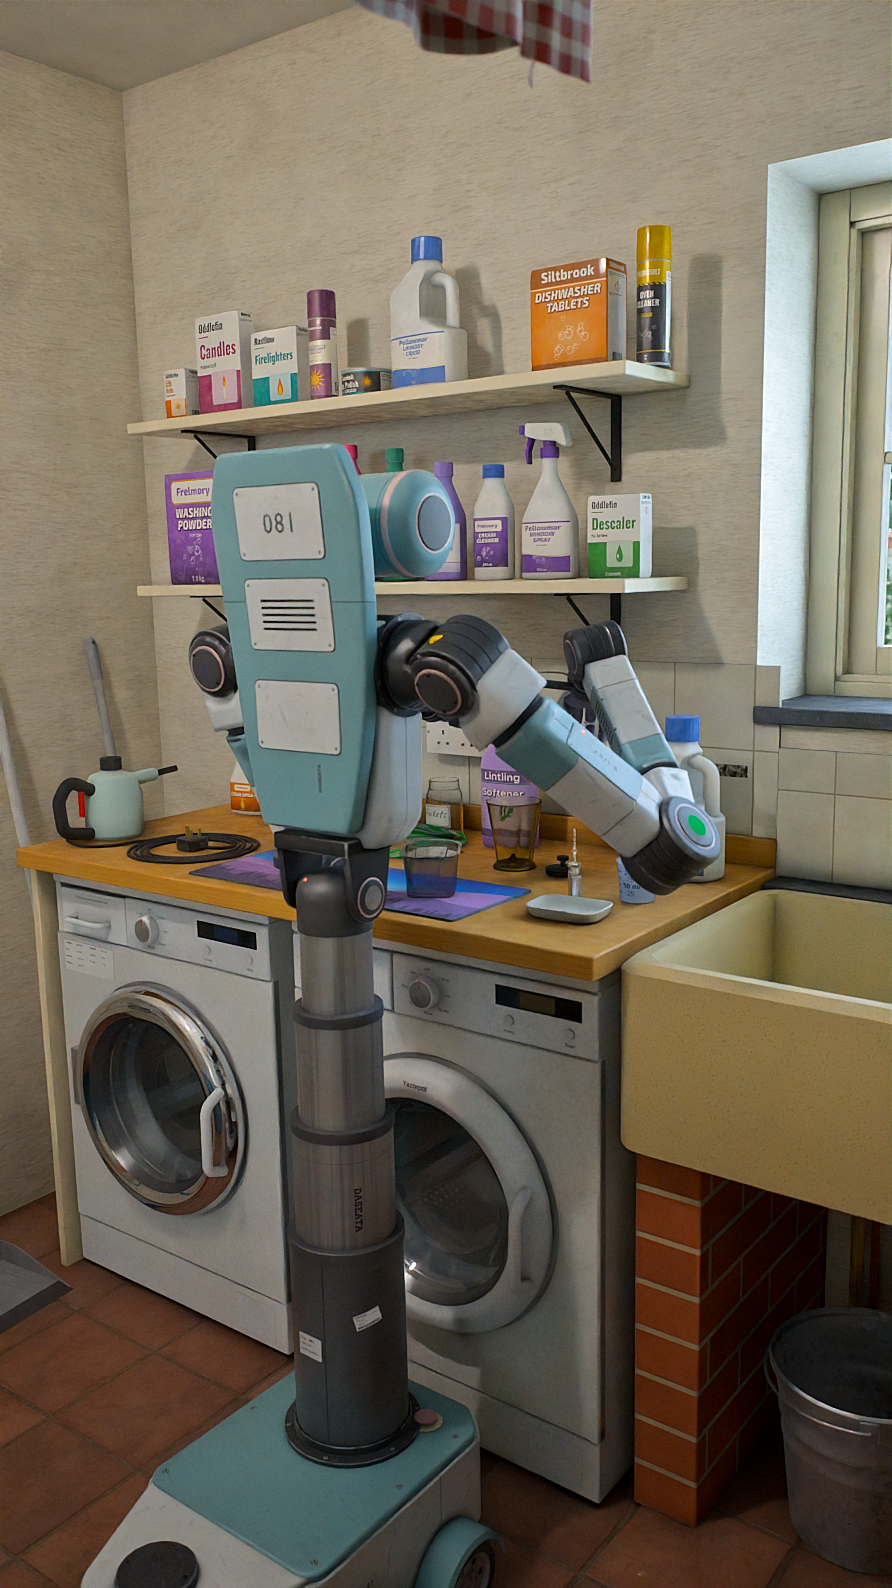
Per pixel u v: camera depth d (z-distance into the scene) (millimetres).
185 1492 1703
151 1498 1699
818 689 2366
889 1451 1765
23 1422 2195
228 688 1745
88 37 2606
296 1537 1620
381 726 1589
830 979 2073
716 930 1940
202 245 2826
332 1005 1679
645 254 2051
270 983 2216
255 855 2391
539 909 1923
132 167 2920
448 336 2290
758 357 2116
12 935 2870
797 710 2147
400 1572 1687
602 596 2359
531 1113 1913
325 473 1494
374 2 1003
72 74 2796
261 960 2213
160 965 2387
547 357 2168
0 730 2728
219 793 3063
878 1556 1816
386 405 2340
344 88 2533
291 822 1652
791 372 2204
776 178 2087
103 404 2938
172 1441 2139
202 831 2645
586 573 2372
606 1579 1829
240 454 1568
